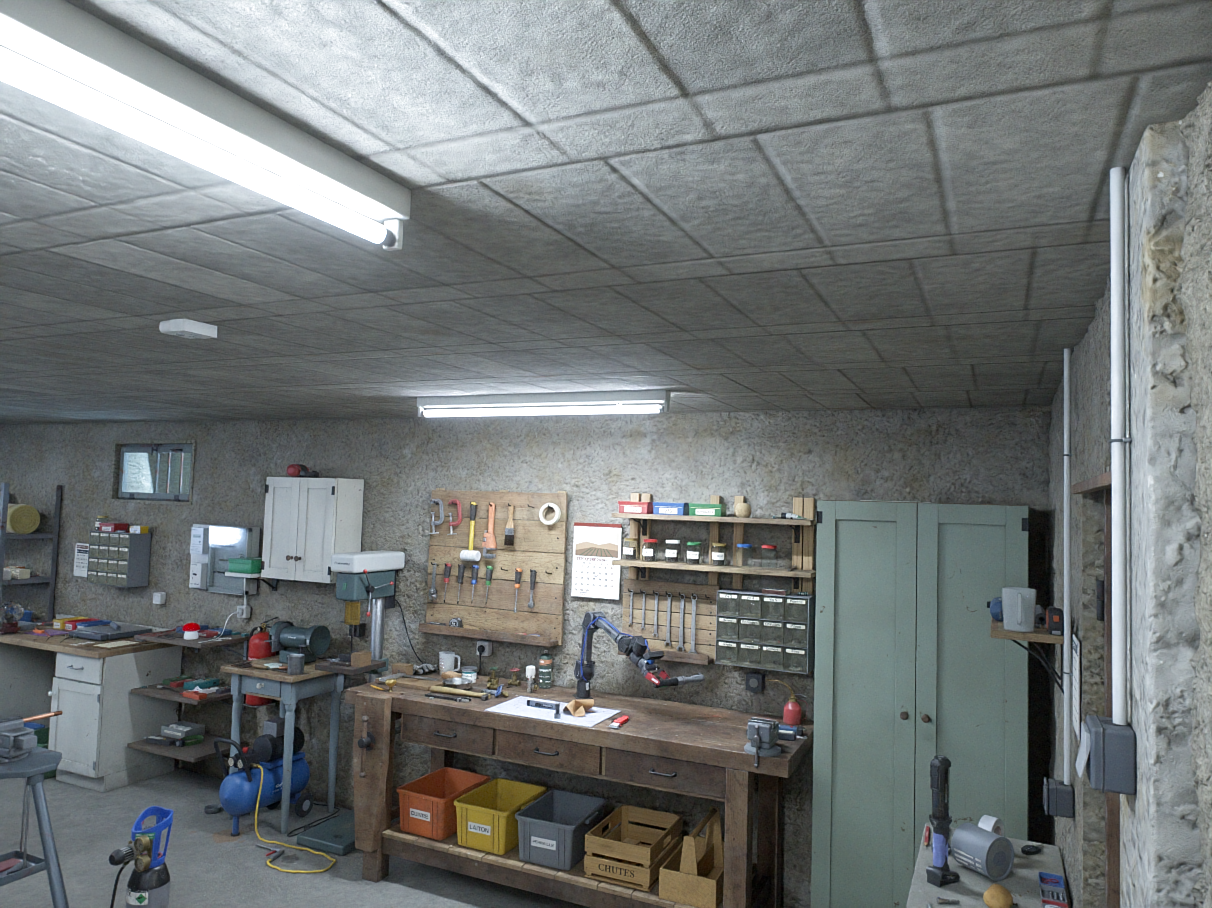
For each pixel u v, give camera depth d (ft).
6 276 6.038
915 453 12.163
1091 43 2.631
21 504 19.901
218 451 18.241
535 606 14.453
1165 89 2.900
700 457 13.541
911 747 10.704
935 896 7.490
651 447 13.926
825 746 11.154
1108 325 5.359
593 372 9.707
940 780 7.739
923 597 10.761
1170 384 3.071
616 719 11.913
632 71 2.890
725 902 10.746
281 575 16.122
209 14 2.622
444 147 3.568
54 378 11.796
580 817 13.224
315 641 15.823
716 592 13.105
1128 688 3.527
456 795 13.117
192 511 18.448
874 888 10.806
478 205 4.265
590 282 5.704
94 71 2.719
